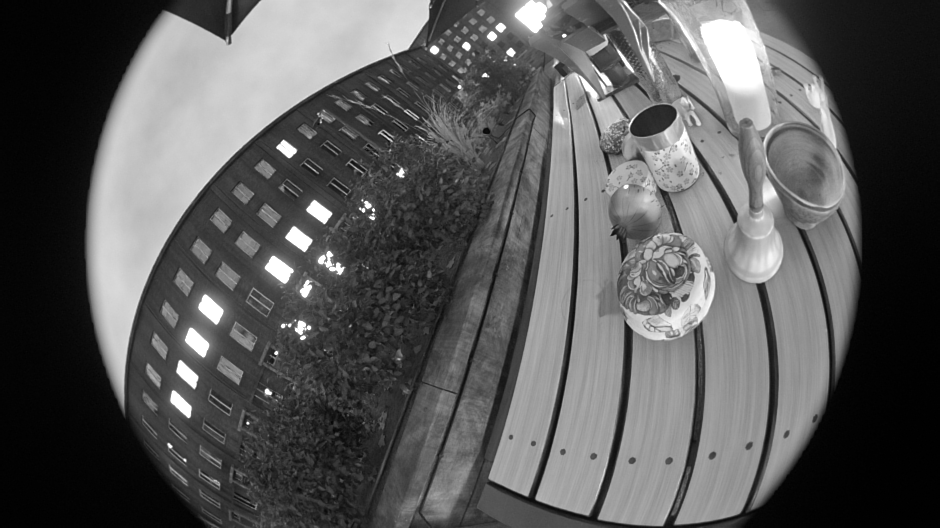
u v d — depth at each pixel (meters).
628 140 0.298
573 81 0.891
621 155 0.397
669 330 0.159
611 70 0.481
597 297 0.291
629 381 0.192
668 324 0.155
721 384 0.106
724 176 0.189
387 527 0.299
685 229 0.223
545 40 0.199
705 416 0.101
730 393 0.092
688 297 0.144
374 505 0.403
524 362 0.324
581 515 0.118
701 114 0.250
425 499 0.395
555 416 0.233
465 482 0.493
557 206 0.487
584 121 0.597
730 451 0.054
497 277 0.852
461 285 0.837
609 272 0.297
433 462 0.476
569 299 0.330
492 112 2.042
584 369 0.244
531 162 1.317
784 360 0.052
